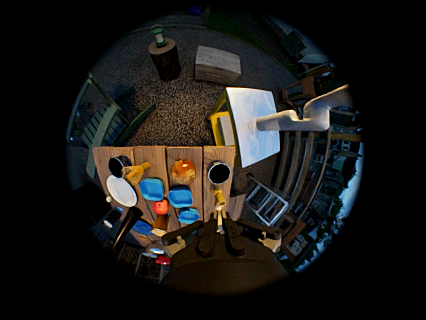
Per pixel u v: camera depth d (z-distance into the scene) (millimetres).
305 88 660
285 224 1413
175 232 58
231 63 646
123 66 499
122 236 120
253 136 416
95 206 441
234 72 685
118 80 544
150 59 616
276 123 284
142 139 843
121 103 657
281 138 1439
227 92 341
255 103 387
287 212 972
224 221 84
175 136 952
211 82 916
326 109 99
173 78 783
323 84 1245
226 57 616
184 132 971
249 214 1644
